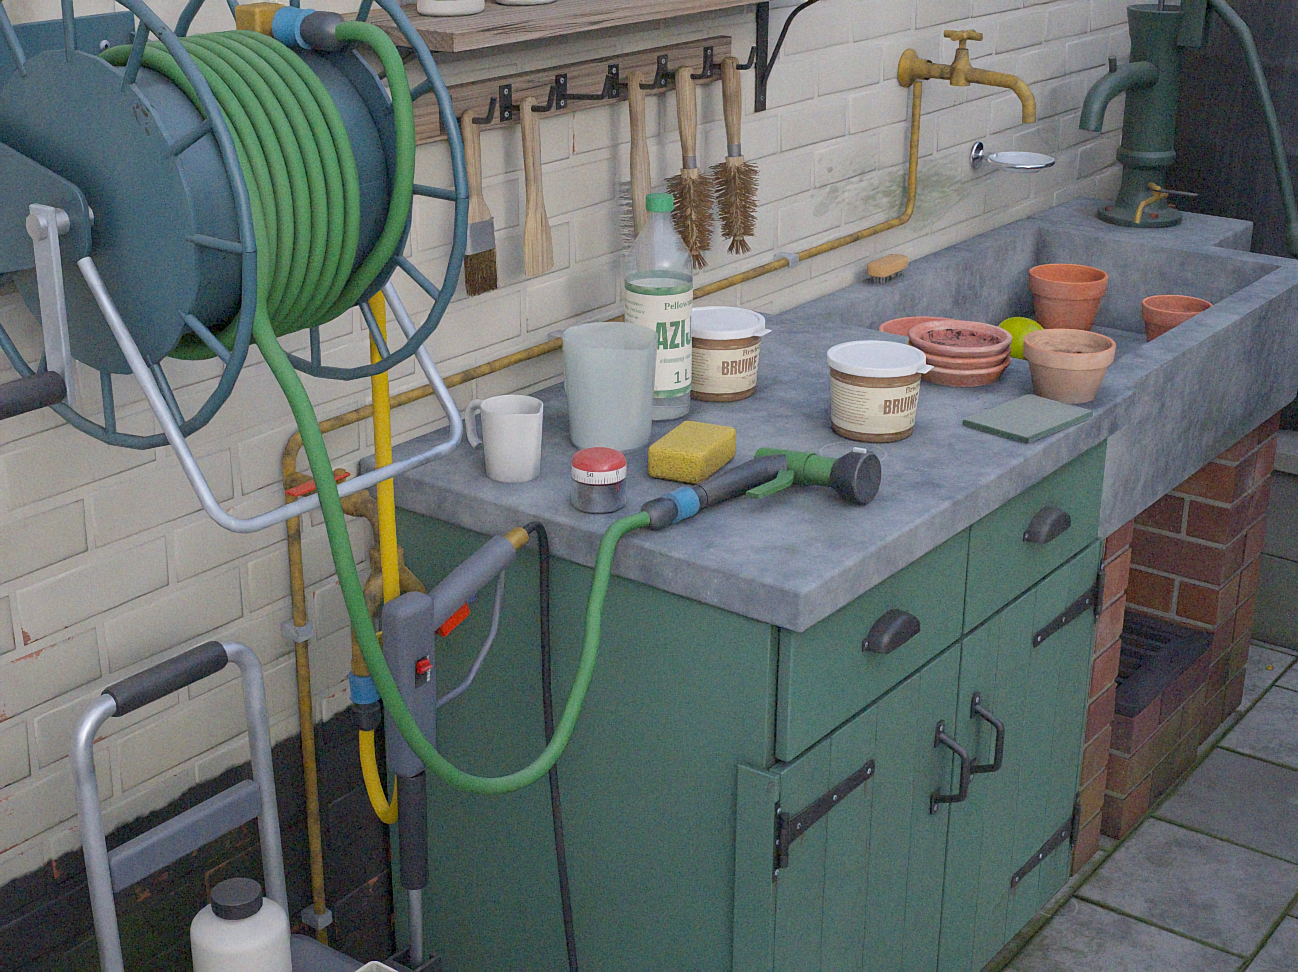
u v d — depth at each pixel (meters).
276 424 2.141
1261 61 3.518
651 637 2.050
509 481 2.169
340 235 1.595
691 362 2.381
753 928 2.072
